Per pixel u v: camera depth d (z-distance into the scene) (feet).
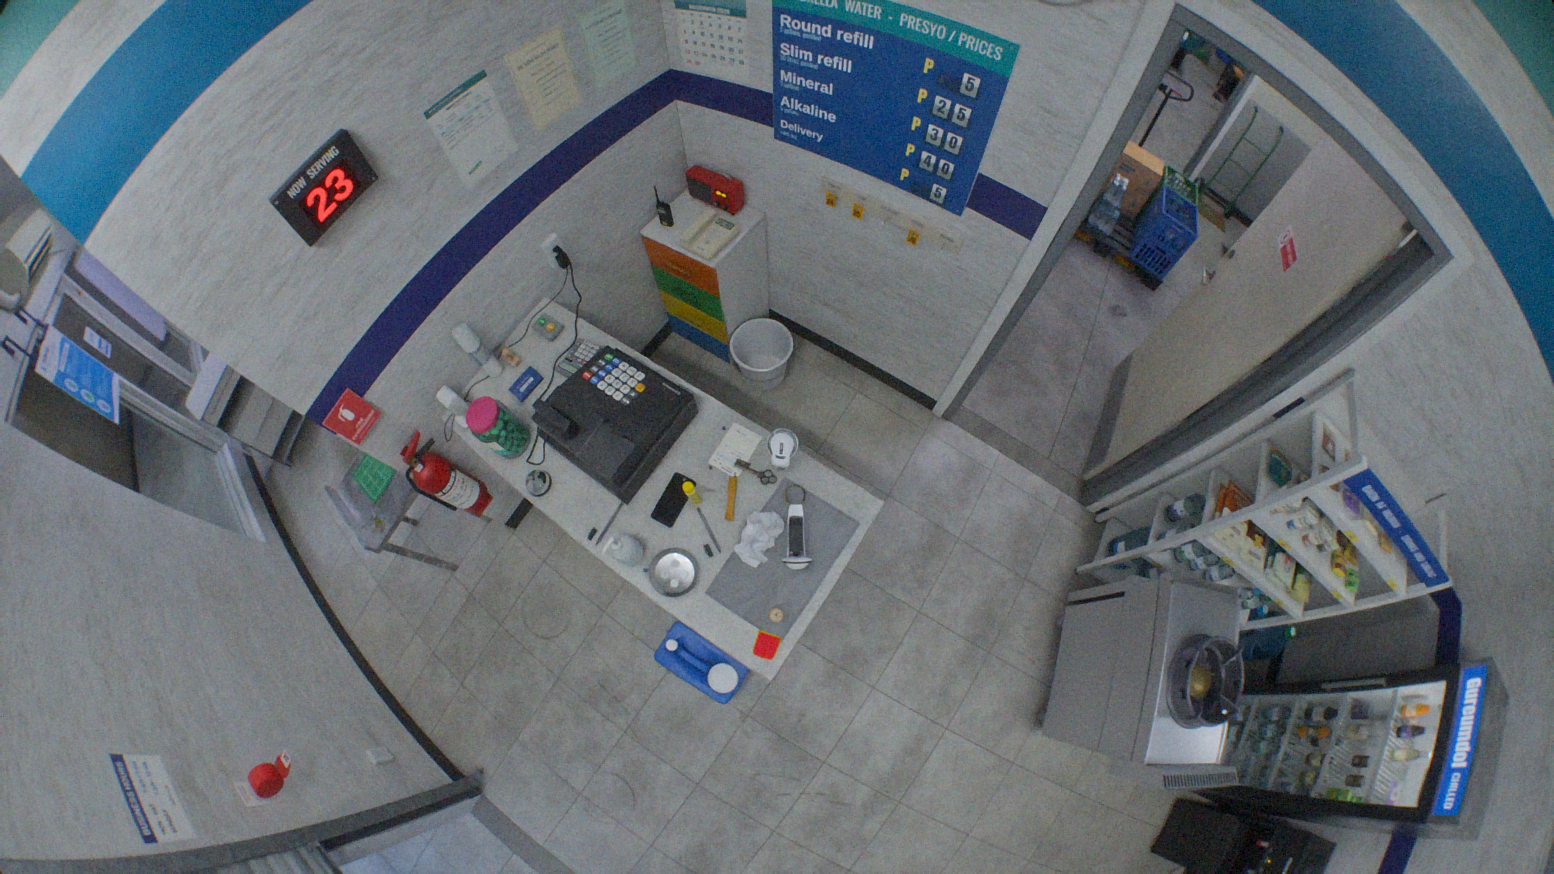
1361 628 4.161
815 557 4.322
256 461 7.846
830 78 4.046
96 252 0.824
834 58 3.817
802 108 4.551
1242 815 4.513
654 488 4.563
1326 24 1.003
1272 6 1.233
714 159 6.025
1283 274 3.511
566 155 4.531
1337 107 1.355
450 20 2.453
